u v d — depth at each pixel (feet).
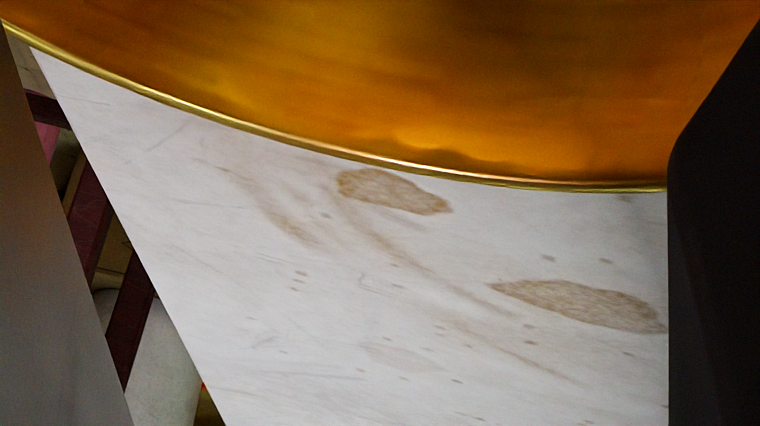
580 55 0.718
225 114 0.758
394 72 0.758
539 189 0.714
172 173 1.386
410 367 1.762
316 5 0.767
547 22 0.729
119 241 9.980
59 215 0.325
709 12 0.669
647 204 1.139
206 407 11.696
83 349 0.335
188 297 1.757
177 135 1.295
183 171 1.373
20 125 0.304
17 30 0.732
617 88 0.701
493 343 1.583
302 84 0.763
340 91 0.761
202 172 1.362
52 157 10.625
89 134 1.352
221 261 1.593
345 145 0.752
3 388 0.284
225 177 1.357
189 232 1.533
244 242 1.513
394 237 1.375
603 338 1.463
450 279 1.436
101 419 0.345
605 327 1.431
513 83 0.734
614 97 0.701
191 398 10.226
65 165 10.707
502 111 0.733
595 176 0.692
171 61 0.759
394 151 0.746
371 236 1.390
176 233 1.548
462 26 0.749
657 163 0.670
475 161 0.730
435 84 0.750
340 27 0.765
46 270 0.314
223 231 1.499
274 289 1.631
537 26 0.732
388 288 1.516
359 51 0.763
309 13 0.767
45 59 1.219
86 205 5.461
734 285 0.164
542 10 0.731
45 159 0.319
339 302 1.607
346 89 0.760
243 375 2.034
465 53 0.748
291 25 0.767
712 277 0.166
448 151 0.738
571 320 1.442
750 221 0.174
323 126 0.757
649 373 1.520
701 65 0.669
